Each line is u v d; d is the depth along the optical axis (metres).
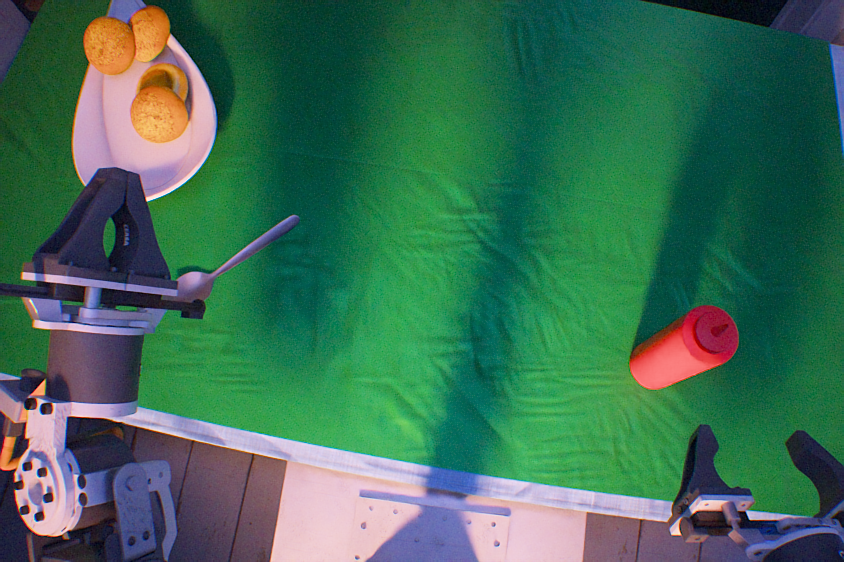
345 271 0.700
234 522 1.262
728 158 0.756
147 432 1.320
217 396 0.652
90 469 0.323
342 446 0.637
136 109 0.696
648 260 0.709
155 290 0.368
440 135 0.759
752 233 0.723
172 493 1.278
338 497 0.845
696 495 0.370
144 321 0.363
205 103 0.729
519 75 0.791
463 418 0.649
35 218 0.718
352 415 0.648
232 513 1.268
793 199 0.739
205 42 0.806
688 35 0.820
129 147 0.741
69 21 0.821
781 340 0.679
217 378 0.658
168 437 1.318
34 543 0.337
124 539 0.316
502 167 0.746
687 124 0.771
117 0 0.786
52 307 0.318
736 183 0.745
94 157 0.713
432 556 0.811
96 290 0.327
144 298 0.375
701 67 0.802
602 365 0.668
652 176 0.745
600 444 0.641
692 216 0.729
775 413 0.651
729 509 0.362
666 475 0.630
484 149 0.754
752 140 0.766
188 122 0.750
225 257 0.704
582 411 0.652
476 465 0.633
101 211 0.339
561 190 0.737
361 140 0.756
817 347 0.676
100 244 0.338
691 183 0.743
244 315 0.682
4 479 1.274
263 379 0.659
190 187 0.733
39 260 0.318
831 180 0.749
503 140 0.758
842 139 0.772
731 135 0.768
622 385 0.661
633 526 1.270
